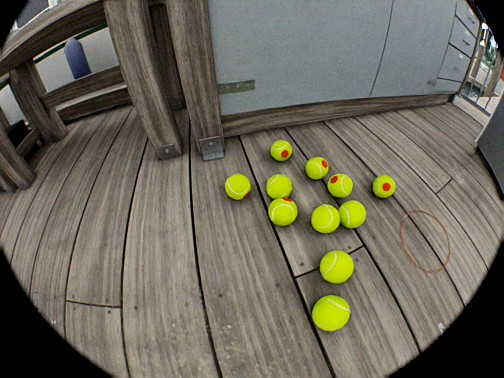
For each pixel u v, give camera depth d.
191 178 0.510
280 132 0.675
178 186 0.485
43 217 0.350
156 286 0.276
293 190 0.468
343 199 0.434
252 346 0.198
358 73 0.547
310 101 0.578
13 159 0.360
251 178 0.505
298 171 0.520
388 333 0.170
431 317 0.156
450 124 0.743
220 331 0.219
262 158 0.568
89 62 1.407
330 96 0.585
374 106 0.771
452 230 0.295
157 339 0.192
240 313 0.247
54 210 0.379
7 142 0.331
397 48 0.506
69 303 0.191
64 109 0.793
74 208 0.399
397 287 0.239
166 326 0.216
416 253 0.284
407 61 0.559
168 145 0.539
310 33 0.421
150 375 0.127
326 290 0.269
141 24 0.306
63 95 0.605
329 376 0.133
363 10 0.392
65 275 0.241
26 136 0.544
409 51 0.526
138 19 0.296
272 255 0.337
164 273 0.300
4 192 0.380
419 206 0.380
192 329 0.218
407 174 0.478
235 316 0.243
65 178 0.494
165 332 0.206
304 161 0.551
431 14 0.411
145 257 0.323
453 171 0.460
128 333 0.187
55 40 0.393
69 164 0.556
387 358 0.127
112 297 0.238
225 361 0.174
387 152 0.567
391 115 0.789
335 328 0.180
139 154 0.597
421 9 0.396
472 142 0.597
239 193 0.411
